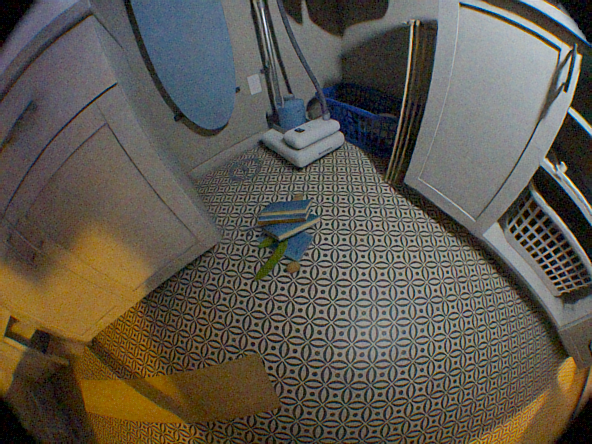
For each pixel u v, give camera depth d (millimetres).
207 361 513
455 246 637
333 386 440
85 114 186
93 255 353
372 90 1032
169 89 599
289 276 677
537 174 445
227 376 479
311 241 745
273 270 697
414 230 713
